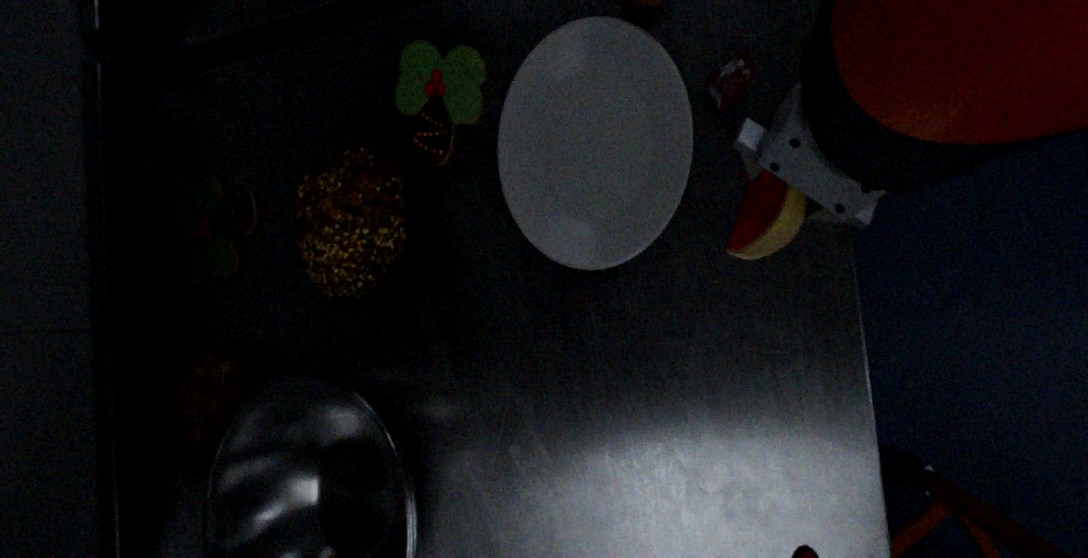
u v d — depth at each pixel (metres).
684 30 0.458
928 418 1.192
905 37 0.202
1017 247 1.168
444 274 0.498
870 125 0.249
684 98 0.437
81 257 0.513
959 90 0.194
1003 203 1.177
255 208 0.544
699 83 0.453
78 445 0.494
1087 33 0.152
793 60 0.437
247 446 0.476
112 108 0.533
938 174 0.254
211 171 0.561
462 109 0.490
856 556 0.413
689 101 0.455
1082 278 1.139
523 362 0.478
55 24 0.512
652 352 0.453
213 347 0.515
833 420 0.420
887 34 0.210
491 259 0.488
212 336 0.552
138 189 0.552
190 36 0.574
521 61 0.490
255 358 0.540
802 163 0.352
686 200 0.452
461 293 0.493
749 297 0.438
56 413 0.479
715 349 0.442
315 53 0.539
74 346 0.499
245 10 0.560
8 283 0.452
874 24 0.216
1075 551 1.123
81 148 0.523
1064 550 1.127
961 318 1.186
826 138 0.283
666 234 0.454
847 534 0.415
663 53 0.443
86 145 0.528
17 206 0.466
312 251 0.489
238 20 0.561
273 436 0.490
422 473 0.495
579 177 0.466
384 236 0.482
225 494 0.469
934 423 1.189
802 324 0.428
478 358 0.487
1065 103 0.178
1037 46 0.162
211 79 0.566
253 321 0.542
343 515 0.510
